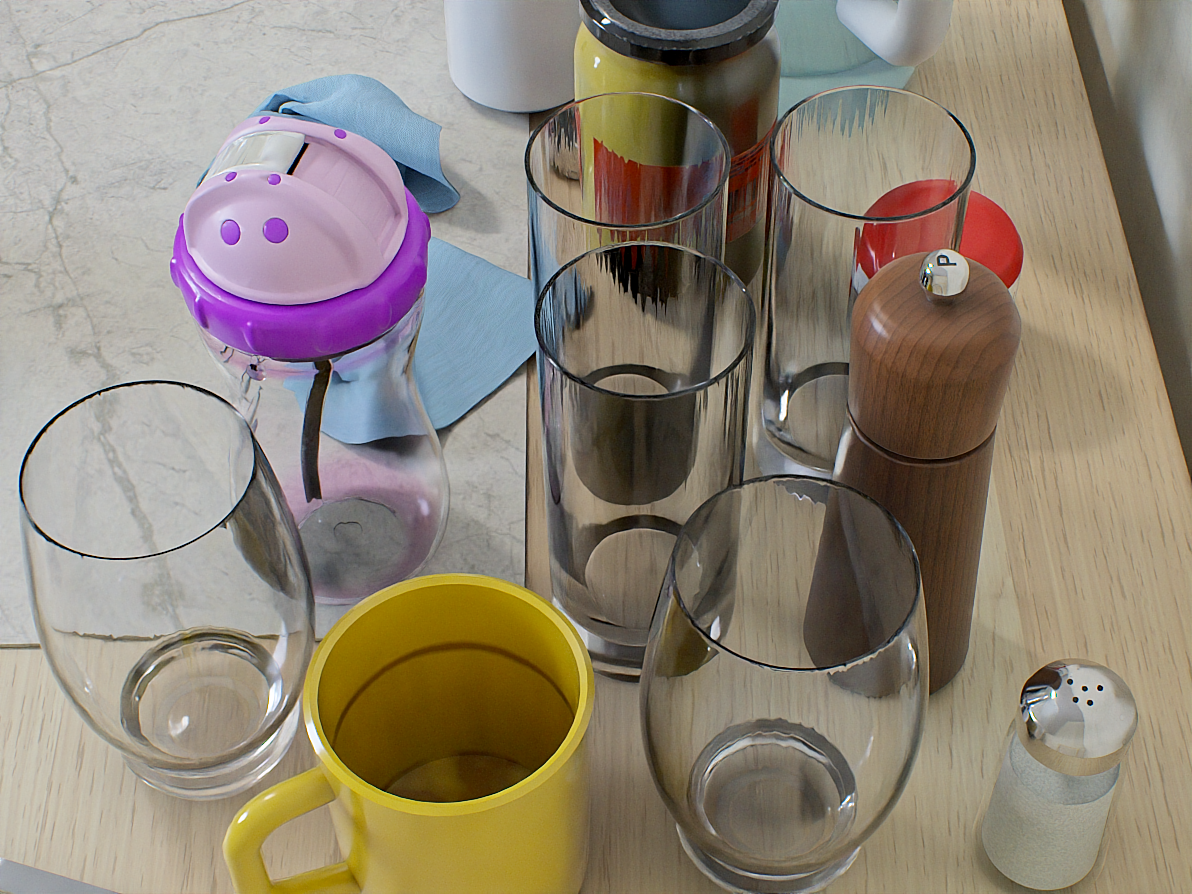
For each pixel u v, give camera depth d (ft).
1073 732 1.894
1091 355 2.584
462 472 2.460
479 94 2.858
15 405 2.539
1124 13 2.967
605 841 2.136
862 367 1.909
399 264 1.980
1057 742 1.899
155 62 2.978
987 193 2.784
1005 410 2.524
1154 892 2.090
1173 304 2.747
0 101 2.924
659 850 2.128
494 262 2.696
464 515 2.416
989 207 2.473
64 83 2.949
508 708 2.106
